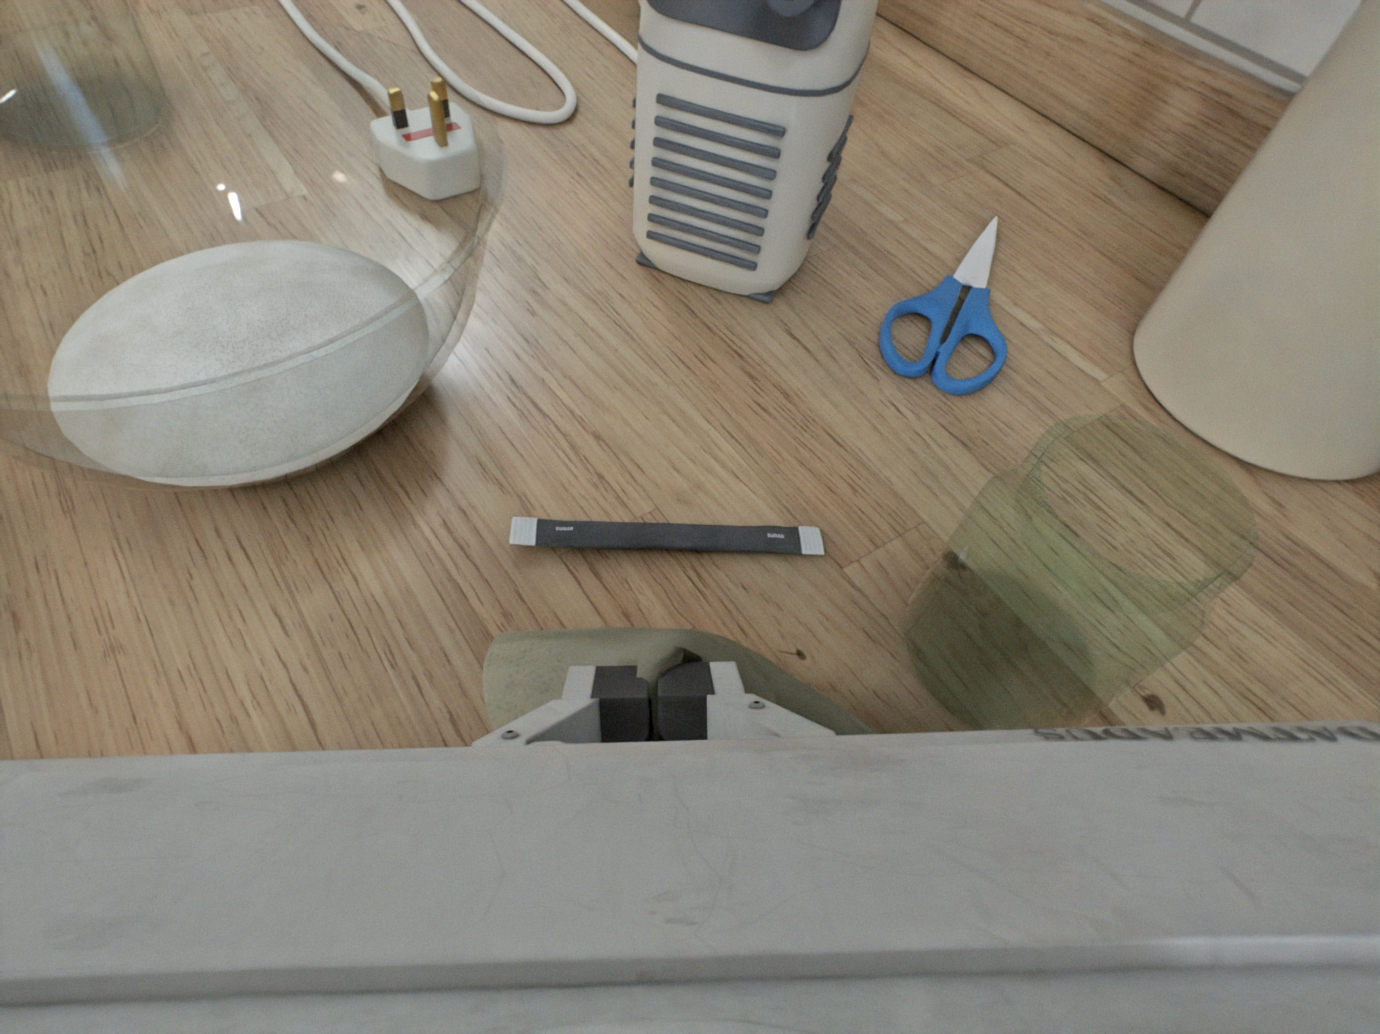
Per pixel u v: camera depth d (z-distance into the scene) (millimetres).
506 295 359
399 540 280
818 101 290
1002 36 493
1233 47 413
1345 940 64
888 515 302
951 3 512
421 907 70
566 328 349
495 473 300
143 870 76
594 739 131
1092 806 81
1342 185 262
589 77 480
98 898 72
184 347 267
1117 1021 59
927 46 539
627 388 331
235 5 499
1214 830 77
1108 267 406
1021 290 389
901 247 402
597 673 142
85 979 64
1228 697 268
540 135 438
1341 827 77
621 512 294
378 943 66
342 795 88
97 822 84
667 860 75
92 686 242
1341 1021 59
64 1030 62
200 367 265
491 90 463
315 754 98
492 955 64
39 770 95
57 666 245
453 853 77
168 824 83
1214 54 420
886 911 68
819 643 268
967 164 454
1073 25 457
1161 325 344
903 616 277
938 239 409
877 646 269
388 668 252
